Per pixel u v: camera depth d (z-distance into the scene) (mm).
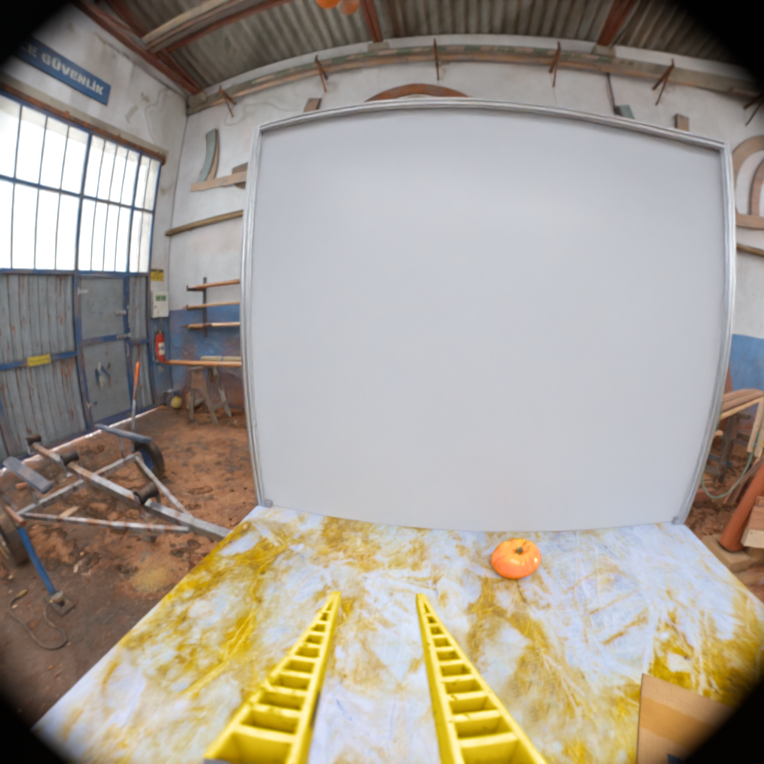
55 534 1413
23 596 904
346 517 787
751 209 2349
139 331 4042
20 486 1772
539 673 319
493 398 655
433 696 73
